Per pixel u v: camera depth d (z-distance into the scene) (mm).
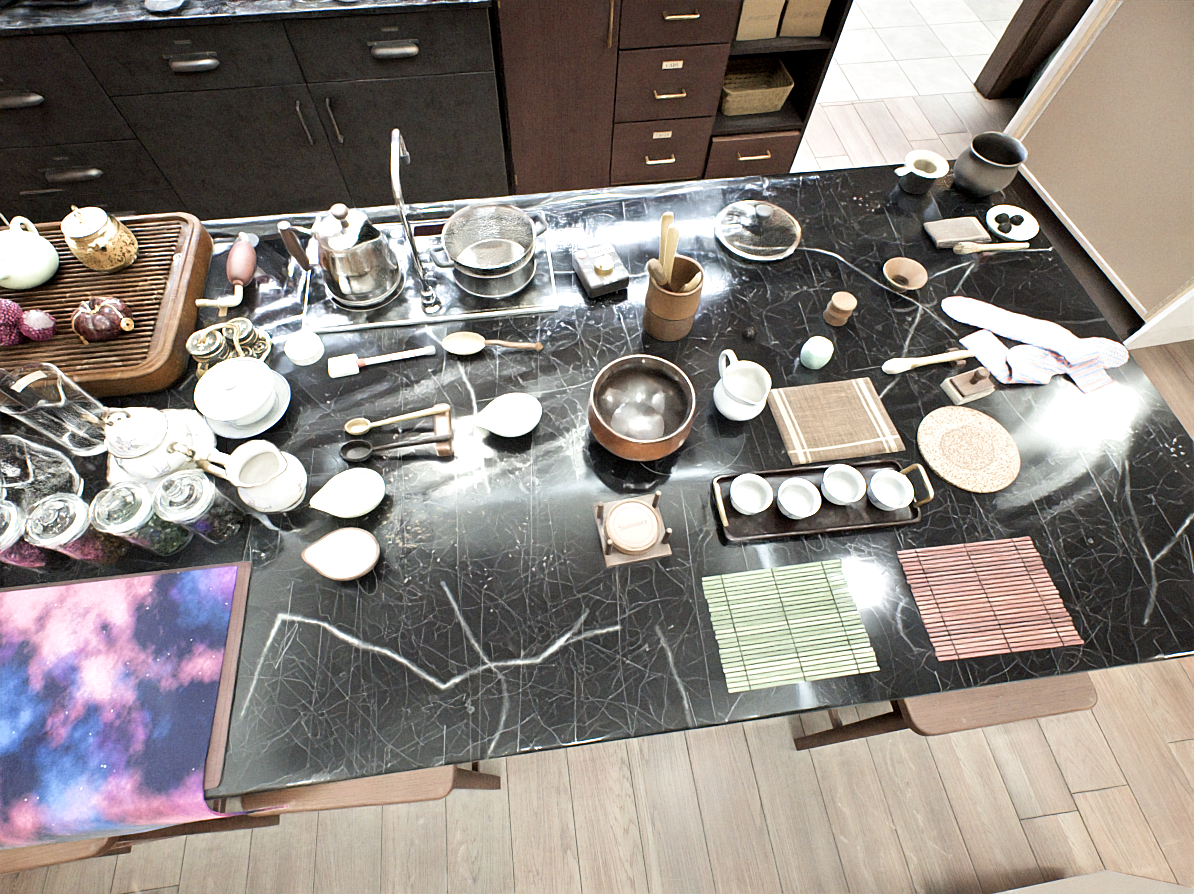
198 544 809
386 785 918
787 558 806
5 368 880
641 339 984
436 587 783
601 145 2127
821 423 905
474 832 1362
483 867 1331
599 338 984
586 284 1009
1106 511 842
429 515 832
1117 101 1957
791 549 812
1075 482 864
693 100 2023
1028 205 2390
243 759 686
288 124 1860
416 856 1339
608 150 2148
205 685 717
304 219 1114
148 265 984
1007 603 776
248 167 1967
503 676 731
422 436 893
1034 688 992
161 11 1556
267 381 867
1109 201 2033
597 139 2104
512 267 956
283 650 744
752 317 1008
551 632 757
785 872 1330
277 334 983
